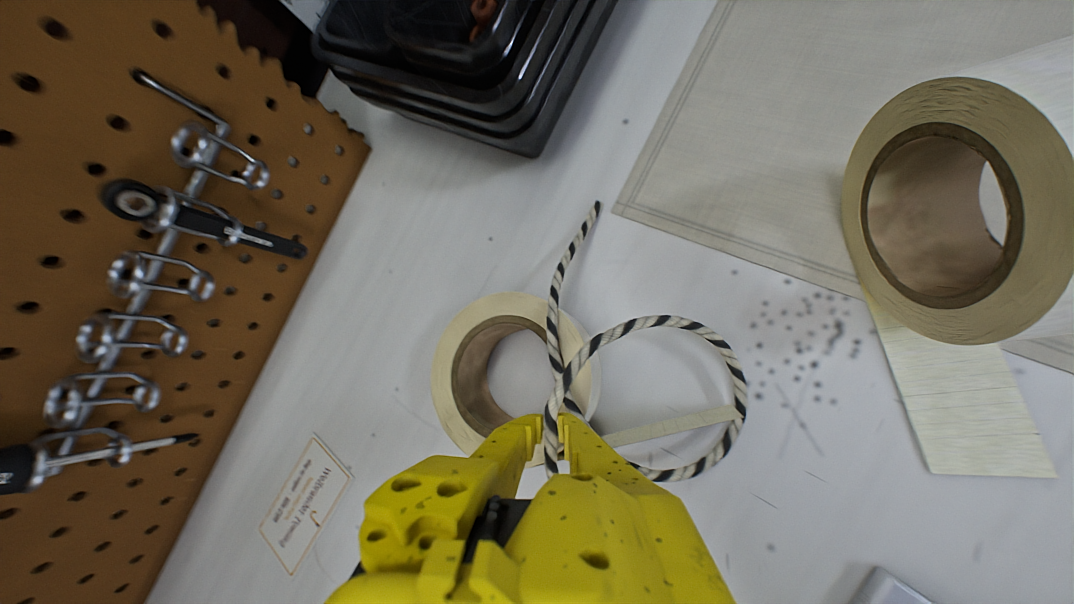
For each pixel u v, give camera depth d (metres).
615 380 0.193
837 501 0.154
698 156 0.196
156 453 0.247
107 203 0.162
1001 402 0.141
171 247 0.205
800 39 0.187
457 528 0.061
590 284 0.206
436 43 0.156
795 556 0.156
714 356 0.179
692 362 0.181
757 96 0.190
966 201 0.139
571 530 0.057
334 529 0.240
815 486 0.157
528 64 0.159
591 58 0.229
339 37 0.199
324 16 0.207
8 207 0.154
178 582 0.282
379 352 0.251
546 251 0.219
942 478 0.144
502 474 0.095
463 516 0.063
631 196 0.205
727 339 0.178
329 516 0.242
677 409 0.180
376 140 0.285
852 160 0.150
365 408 0.247
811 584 0.153
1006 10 0.160
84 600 0.250
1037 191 0.088
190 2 0.172
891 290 0.143
